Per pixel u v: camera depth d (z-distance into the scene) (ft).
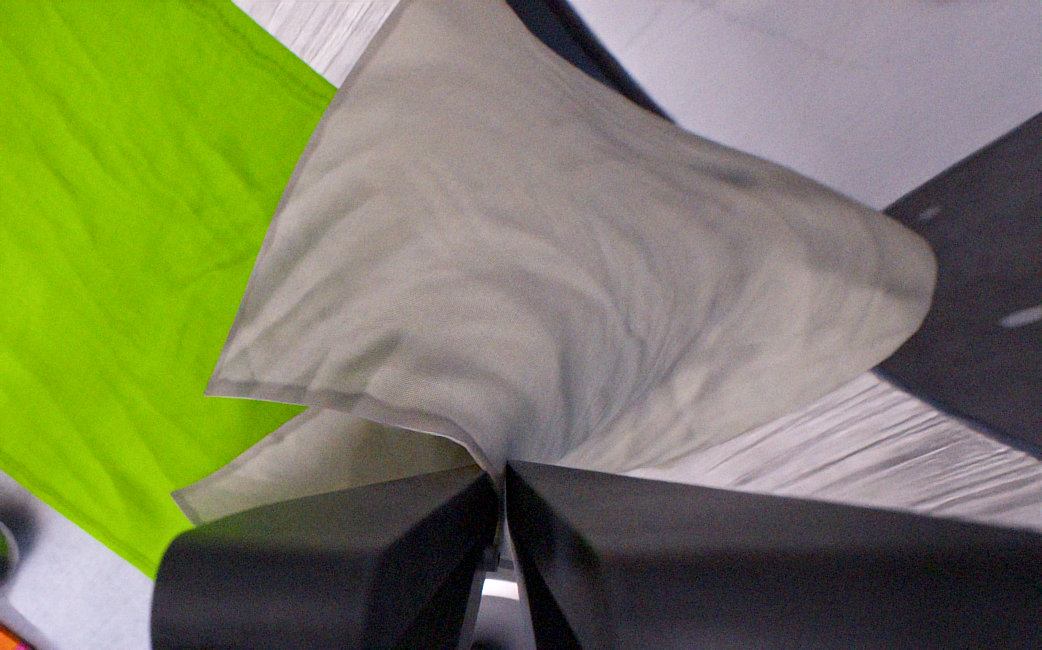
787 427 0.706
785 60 0.950
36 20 0.698
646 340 0.510
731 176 0.634
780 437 0.711
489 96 0.551
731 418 0.688
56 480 0.943
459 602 0.319
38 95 0.728
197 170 0.723
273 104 0.679
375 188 0.509
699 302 0.557
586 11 0.956
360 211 0.504
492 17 0.605
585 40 0.974
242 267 0.756
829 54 0.946
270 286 0.542
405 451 0.805
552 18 2.329
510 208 0.465
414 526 0.213
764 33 0.944
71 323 0.835
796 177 0.676
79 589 1.031
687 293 0.538
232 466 0.860
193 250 0.761
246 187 0.719
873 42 0.941
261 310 0.540
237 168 0.713
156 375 0.837
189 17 0.665
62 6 0.687
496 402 0.374
